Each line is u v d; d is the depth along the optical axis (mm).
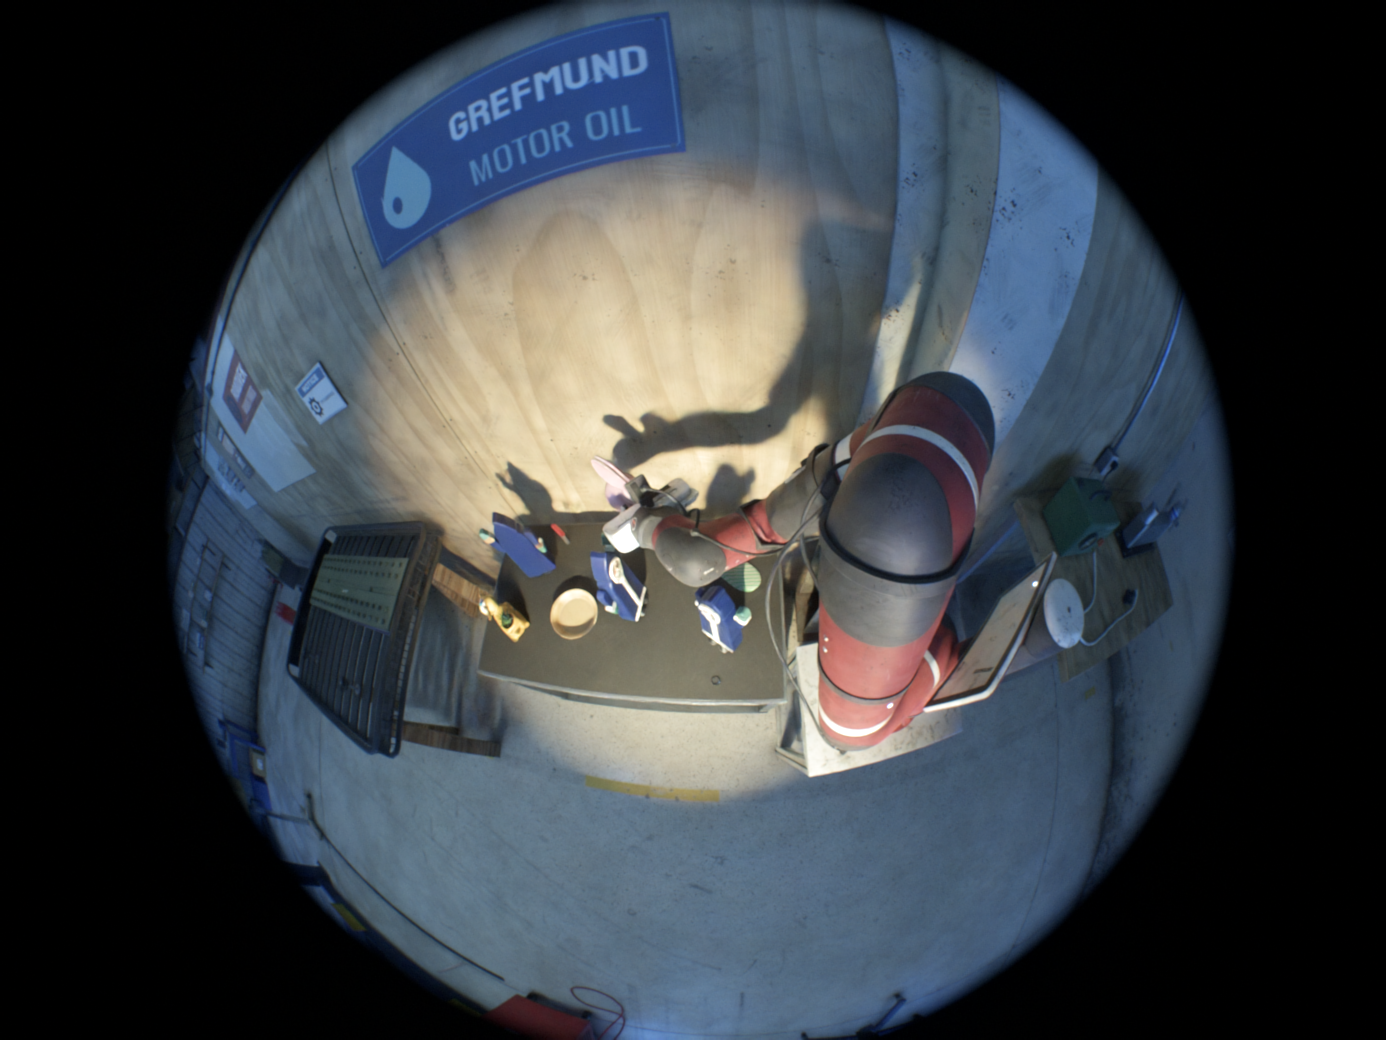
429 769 1255
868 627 209
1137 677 638
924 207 326
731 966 617
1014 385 356
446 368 661
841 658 255
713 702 799
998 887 497
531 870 977
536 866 996
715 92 215
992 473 898
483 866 940
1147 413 403
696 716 1448
